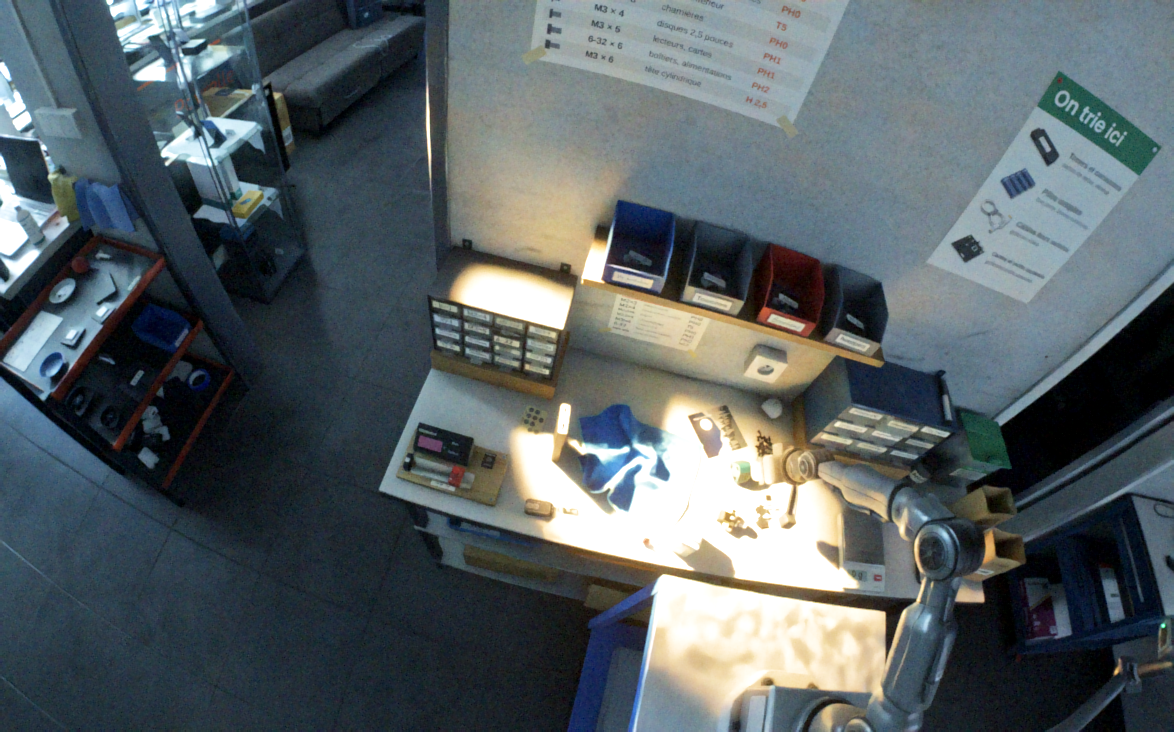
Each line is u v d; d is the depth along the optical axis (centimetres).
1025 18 44.8
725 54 62.3
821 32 56.4
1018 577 173.7
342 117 329.8
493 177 87.4
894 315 92.5
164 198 116.4
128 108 92.2
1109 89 46.1
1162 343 175.2
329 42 326.3
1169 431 108.1
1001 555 91.8
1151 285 65.6
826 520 102.2
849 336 80.5
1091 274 70.4
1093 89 47.3
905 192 71.7
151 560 135.5
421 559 162.1
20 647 97.2
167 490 141.1
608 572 119.8
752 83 64.8
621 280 81.4
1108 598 136.4
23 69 74.1
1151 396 168.7
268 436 177.4
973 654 160.8
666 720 72.6
